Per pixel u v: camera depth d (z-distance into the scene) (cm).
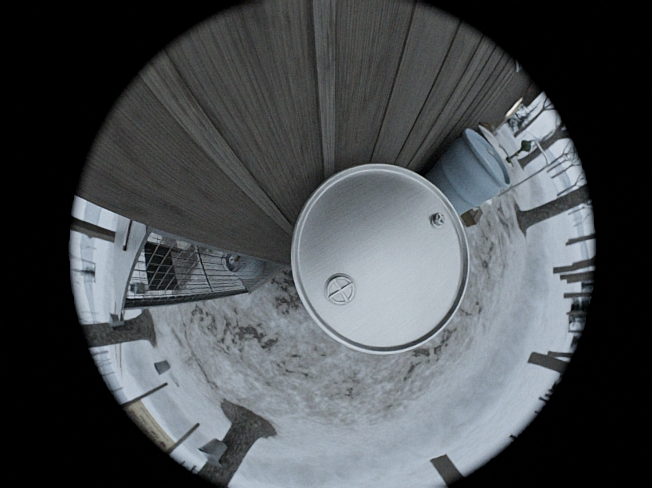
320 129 27.6
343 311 33.2
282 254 94.2
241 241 48.9
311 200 36.7
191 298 55.5
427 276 34.4
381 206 38.1
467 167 58.3
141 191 8.6
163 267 44.7
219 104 10.0
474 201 72.3
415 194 39.1
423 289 33.8
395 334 31.8
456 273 34.4
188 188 18.0
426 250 35.7
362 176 40.1
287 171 35.4
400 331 31.9
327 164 42.1
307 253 35.8
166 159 9.9
